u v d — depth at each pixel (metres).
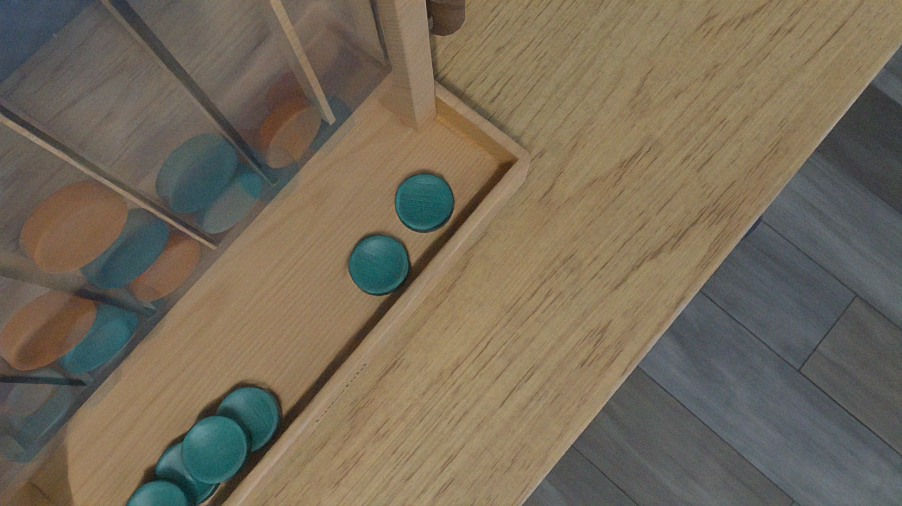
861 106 1.288
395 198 0.348
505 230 0.357
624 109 0.372
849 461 1.142
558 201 0.360
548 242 0.355
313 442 0.334
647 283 0.349
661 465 1.146
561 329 0.345
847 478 1.136
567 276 0.351
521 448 0.332
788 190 1.252
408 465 0.331
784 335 1.192
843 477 1.137
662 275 0.350
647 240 0.355
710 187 0.361
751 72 0.375
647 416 1.164
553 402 0.337
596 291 0.349
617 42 0.381
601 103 0.373
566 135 0.369
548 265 0.352
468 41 0.383
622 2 0.387
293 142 0.277
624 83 0.375
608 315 0.346
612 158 0.365
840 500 1.129
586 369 0.340
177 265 0.265
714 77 0.375
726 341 1.191
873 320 1.195
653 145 0.367
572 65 0.378
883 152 1.266
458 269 0.353
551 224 0.357
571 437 0.333
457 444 0.333
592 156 0.366
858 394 1.167
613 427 1.161
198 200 0.246
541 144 0.368
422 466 0.331
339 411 0.337
